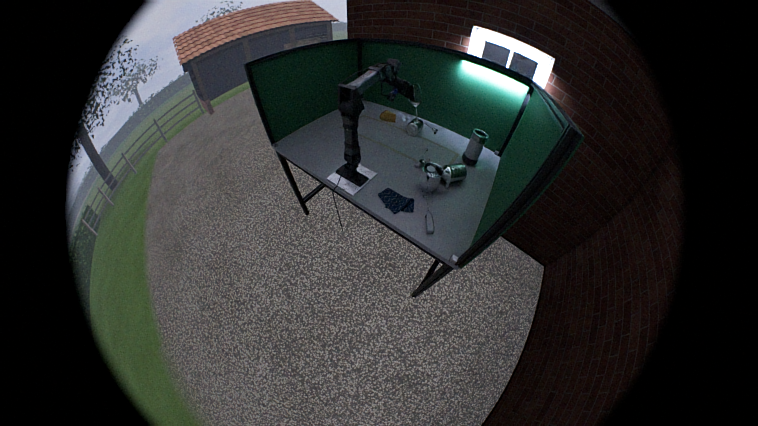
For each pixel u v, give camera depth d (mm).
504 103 900
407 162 1053
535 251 1535
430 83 1147
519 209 354
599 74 292
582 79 426
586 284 745
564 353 571
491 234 471
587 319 552
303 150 1118
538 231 1386
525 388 657
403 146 1151
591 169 704
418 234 774
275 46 6921
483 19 618
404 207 853
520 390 684
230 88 6514
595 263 733
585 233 959
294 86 1035
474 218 829
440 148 1160
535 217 1338
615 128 387
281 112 1083
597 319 454
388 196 879
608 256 600
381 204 865
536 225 1372
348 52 1177
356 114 665
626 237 441
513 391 739
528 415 403
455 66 937
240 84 6867
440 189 933
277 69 849
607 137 479
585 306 642
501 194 649
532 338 1036
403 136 1227
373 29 1104
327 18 5276
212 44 2709
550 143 307
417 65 1093
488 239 490
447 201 886
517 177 516
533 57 653
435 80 1105
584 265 869
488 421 645
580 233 1006
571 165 836
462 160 1096
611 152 496
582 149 701
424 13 801
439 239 761
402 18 913
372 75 620
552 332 843
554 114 257
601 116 449
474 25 691
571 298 851
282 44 7151
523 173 464
